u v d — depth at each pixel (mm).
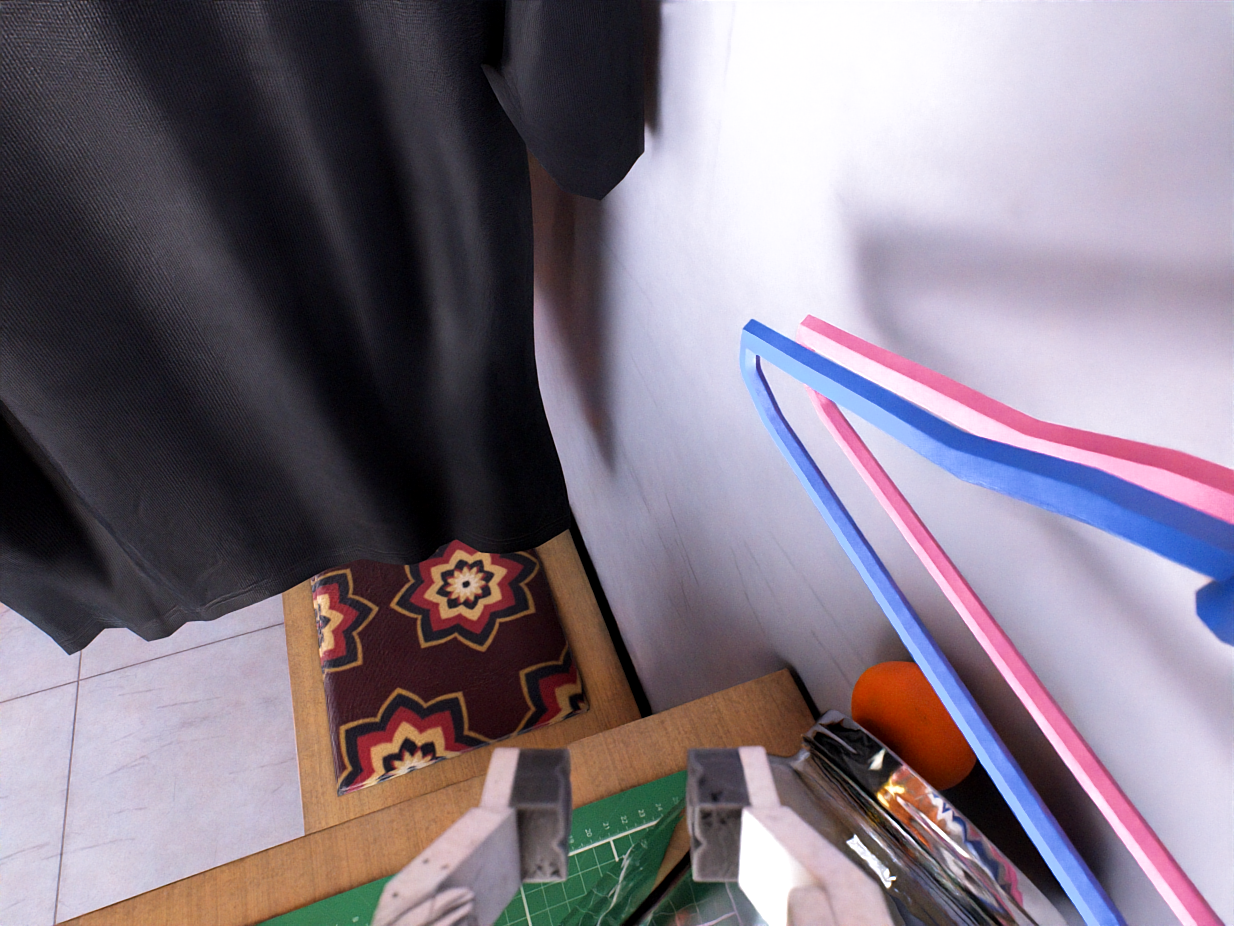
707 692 637
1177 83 162
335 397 479
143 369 421
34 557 507
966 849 215
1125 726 220
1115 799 181
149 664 1296
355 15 327
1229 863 199
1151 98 168
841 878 107
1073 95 185
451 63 345
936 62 223
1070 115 187
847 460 329
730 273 391
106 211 354
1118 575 208
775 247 340
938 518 278
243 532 555
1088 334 198
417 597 956
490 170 394
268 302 404
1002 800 285
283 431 501
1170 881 170
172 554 541
